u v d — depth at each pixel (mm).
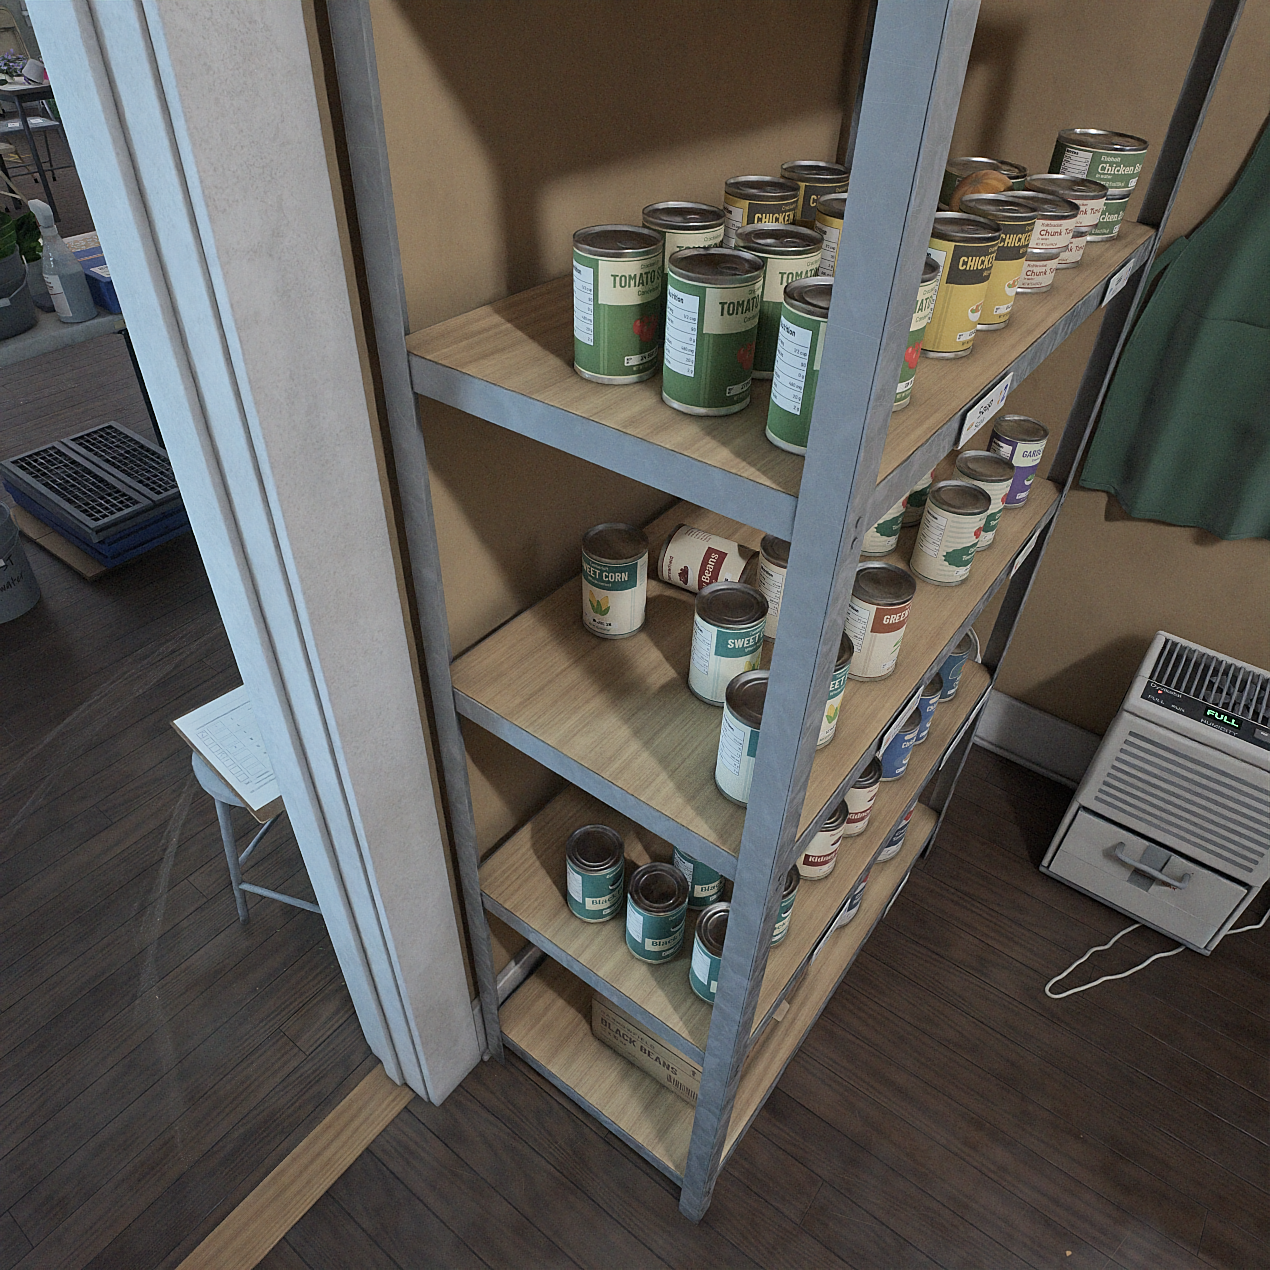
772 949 1169
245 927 1749
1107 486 1701
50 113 5794
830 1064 1571
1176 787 1585
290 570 801
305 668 879
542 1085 1531
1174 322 1499
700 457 615
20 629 2427
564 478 1099
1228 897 1628
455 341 764
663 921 1090
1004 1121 1500
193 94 565
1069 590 1871
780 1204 1396
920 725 1433
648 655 1035
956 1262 1338
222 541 822
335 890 1159
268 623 880
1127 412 1608
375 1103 1496
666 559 1096
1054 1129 1491
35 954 1688
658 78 941
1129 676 1883
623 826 1319
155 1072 1526
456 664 1015
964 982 1698
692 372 646
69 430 3323
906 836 1815
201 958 1695
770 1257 1339
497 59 767
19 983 1641
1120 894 1774
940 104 419
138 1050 1554
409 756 1039
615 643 1050
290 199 648
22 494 2760
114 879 1823
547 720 950
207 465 764
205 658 2356
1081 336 1613
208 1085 1512
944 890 1858
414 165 744
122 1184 1388
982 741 2170
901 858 1773
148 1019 1598
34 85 5057
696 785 886
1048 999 1674
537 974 1562
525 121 820
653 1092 1411
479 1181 1411
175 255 646
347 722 929
